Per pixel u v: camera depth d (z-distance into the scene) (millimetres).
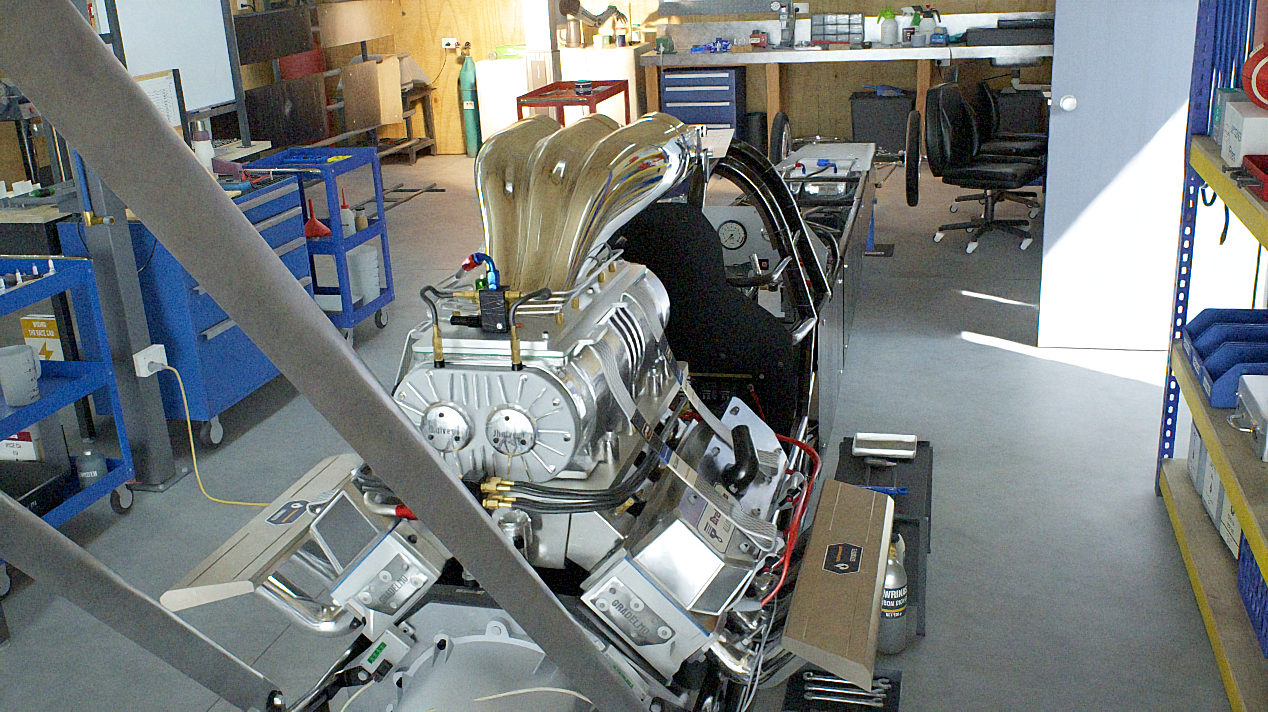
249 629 3292
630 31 9553
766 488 2065
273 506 2257
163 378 4368
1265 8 3449
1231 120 2992
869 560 1952
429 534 1968
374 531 1951
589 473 1835
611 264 2111
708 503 1886
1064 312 5027
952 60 9327
